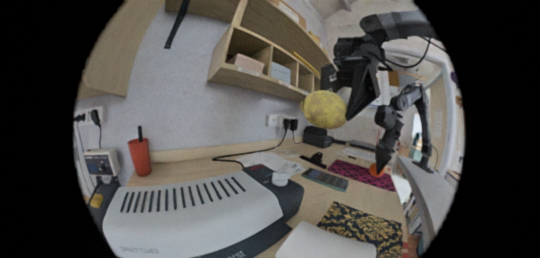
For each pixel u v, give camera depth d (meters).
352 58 0.135
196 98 0.341
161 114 0.262
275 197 0.138
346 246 0.054
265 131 0.596
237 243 0.086
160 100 0.250
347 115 0.154
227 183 0.152
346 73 0.179
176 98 0.290
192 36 0.252
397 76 0.933
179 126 0.317
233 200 0.119
